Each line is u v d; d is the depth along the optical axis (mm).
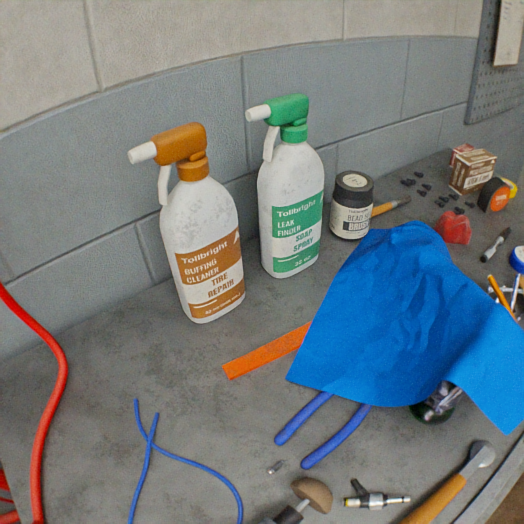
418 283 454
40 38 309
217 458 391
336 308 550
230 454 395
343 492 354
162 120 470
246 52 481
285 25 487
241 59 484
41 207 426
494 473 338
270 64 516
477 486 333
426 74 747
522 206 742
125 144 456
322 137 669
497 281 576
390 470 368
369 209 624
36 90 342
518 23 805
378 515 328
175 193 423
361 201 610
